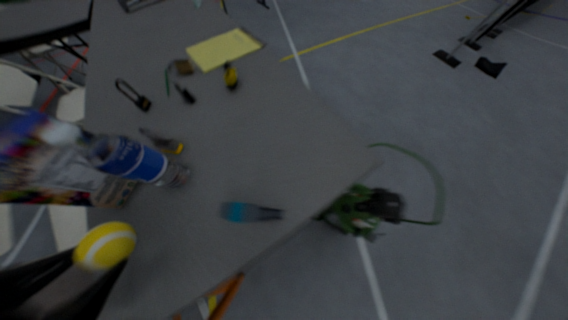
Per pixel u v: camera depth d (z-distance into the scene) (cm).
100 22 71.4
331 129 40.9
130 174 21.2
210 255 27.8
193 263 27.1
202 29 64.3
